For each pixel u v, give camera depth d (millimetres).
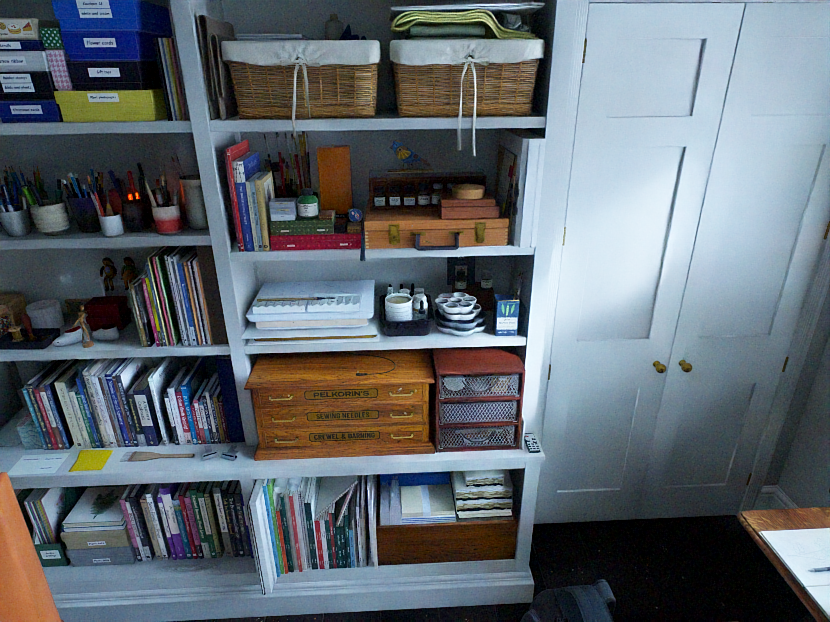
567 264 1858
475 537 1902
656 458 2233
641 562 2176
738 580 2096
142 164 1704
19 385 1984
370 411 1700
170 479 1723
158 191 1516
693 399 2134
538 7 1354
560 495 2290
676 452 2241
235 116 1509
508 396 1693
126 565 1946
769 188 1796
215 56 1356
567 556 2206
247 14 1549
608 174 1749
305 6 1549
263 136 1688
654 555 2207
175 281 1569
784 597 2028
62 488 1962
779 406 2137
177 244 1512
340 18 1565
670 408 2132
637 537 2292
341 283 1860
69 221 1536
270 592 1833
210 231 1495
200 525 1905
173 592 1917
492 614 1974
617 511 2344
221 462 1725
